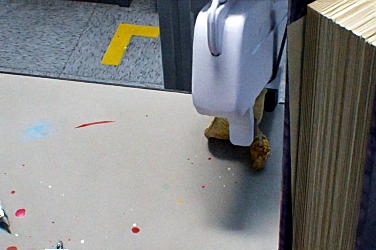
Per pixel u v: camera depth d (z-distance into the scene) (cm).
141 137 72.0
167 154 70.3
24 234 64.5
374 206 36.5
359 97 33.6
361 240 37.5
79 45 236.9
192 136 71.8
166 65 108.7
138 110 74.6
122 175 68.7
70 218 65.5
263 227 64.0
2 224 65.3
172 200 66.5
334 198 38.4
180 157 70.0
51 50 235.8
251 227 64.0
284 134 38.4
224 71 57.9
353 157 35.8
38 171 69.5
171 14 104.0
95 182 68.3
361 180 36.0
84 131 72.8
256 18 59.5
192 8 103.0
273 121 72.7
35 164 70.1
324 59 34.3
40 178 68.9
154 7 249.0
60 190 67.8
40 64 231.3
